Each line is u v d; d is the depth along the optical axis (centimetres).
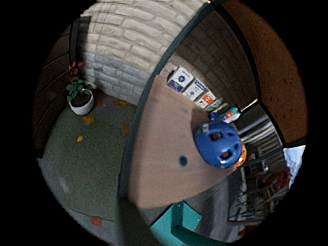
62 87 14.7
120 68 35.0
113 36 18.4
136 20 14.6
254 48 12.3
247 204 81.7
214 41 22.6
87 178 18.2
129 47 25.9
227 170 27.9
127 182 10.0
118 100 53.9
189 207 35.3
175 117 24.6
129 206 5.8
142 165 12.1
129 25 15.9
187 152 19.9
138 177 10.5
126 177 10.5
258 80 27.4
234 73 35.0
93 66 28.4
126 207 5.3
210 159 19.8
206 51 28.1
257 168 138.9
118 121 46.2
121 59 30.5
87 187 15.4
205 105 42.6
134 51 28.2
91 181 18.8
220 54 27.7
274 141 112.1
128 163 12.2
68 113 23.3
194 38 23.4
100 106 41.8
